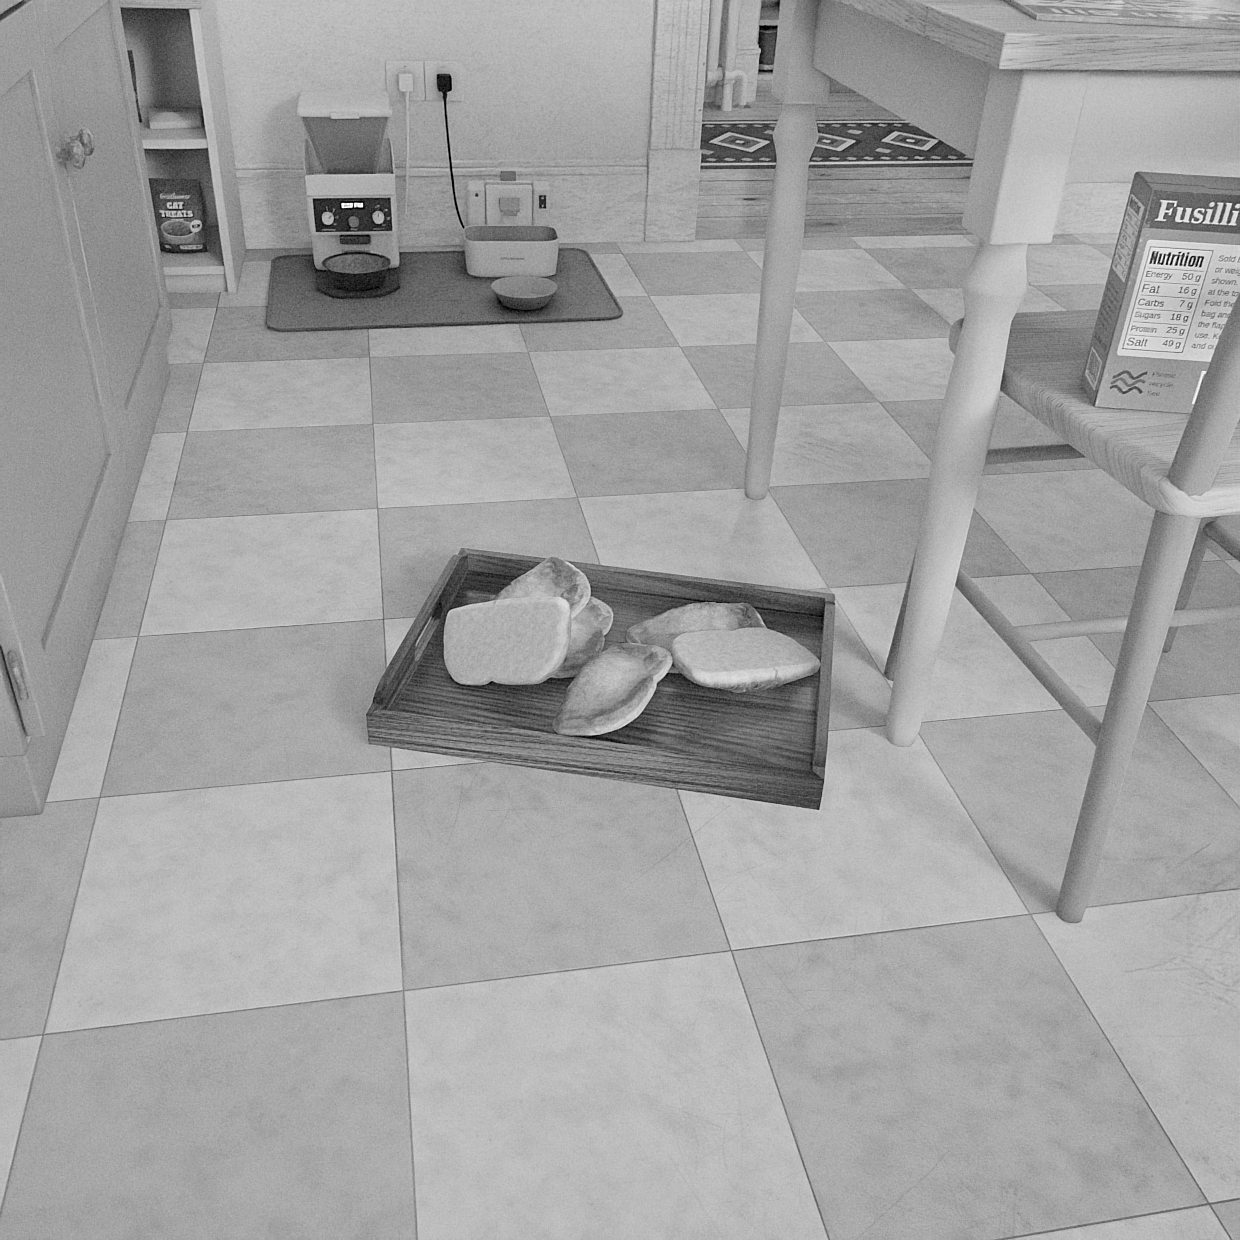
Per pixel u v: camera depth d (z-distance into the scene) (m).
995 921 1.183
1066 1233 0.923
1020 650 1.226
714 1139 0.978
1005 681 1.515
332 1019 1.061
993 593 1.687
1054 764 1.384
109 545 1.638
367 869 1.211
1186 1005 1.107
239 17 2.594
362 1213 0.917
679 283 2.743
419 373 2.260
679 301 2.643
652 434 2.076
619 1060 1.037
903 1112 1.005
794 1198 0.939
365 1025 1.057
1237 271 1.021
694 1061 1.038
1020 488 1.957
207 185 2.734
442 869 1.214
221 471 1.906
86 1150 0.951
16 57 1.290
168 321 2.111
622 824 1.277
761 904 1.191
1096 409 1.093
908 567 1.738
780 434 2.095
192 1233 0.899
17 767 1.220
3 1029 1.040
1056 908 1.194
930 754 1.391
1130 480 1.012
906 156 3.840
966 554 1.774
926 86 1.230
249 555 1.700
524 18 2.696
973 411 1.164
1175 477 0.972
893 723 1.387
